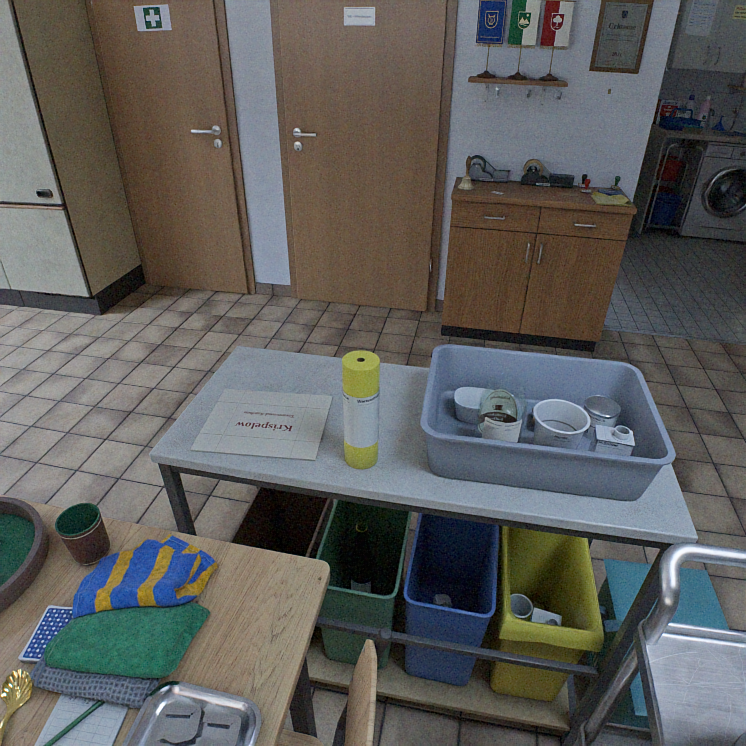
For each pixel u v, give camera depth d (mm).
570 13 2324
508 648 1177
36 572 870
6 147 2716
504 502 881
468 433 1026
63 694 710
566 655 1151
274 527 1564
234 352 1280
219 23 2698
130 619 764
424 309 3353
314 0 2543
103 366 2796
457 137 2794
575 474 861
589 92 2549
